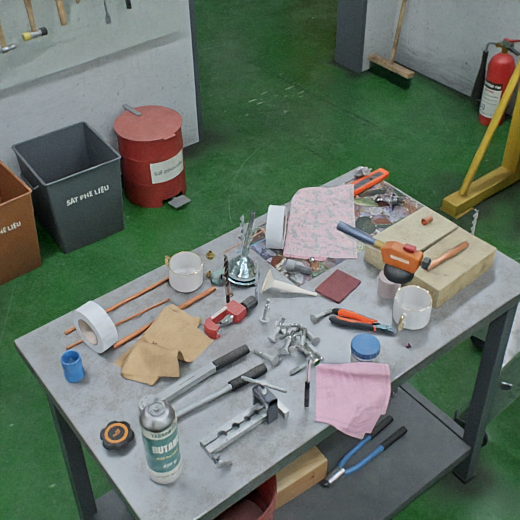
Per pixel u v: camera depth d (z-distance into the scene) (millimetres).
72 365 1705
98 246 3451
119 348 1816
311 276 1989
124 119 3560
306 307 1903
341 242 2090
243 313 1870
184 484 1531
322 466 2253
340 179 2322
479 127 4132
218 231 3510
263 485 2134
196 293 1953
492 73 3966
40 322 3093
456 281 1886
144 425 1433
